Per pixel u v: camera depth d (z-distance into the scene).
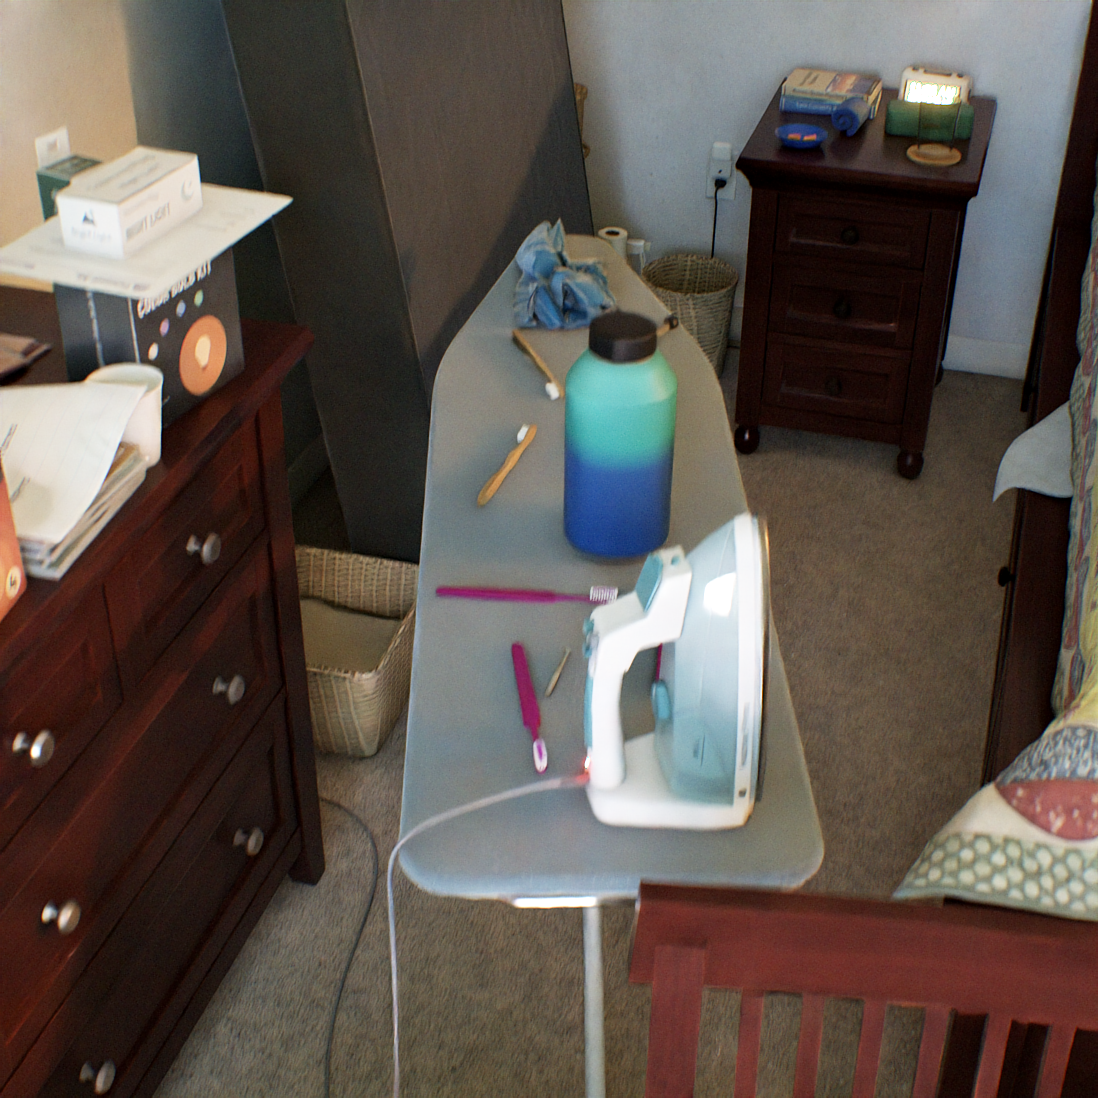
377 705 2.636
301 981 2.306
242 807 2.178
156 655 1.851
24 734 1.617
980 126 3.276
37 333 2.001
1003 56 3.443
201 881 2.089
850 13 3.488
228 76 2.777
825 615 3.031
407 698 2.808
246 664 2.114
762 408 3.433
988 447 3.540
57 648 1.641
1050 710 2.112
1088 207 3.387
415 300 2.623
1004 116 3.508
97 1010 1.869
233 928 2.195
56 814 1.692
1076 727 1.689
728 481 1.938
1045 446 2.663
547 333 2.256
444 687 1.616
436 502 1.897
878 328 3.266
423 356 2.660
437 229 2.698
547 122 3.193
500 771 1.514
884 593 3.089
